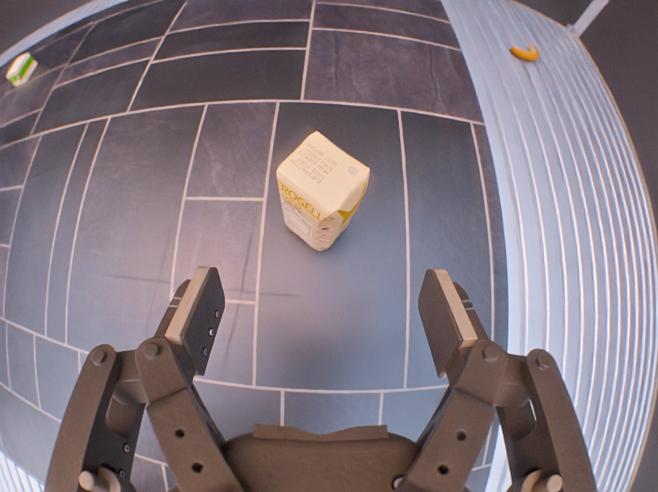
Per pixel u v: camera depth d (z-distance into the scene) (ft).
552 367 0.212
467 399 0.186
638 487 0.507
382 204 0.846
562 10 1.154
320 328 0.763
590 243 0.880
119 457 0.174
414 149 0.894
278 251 0.802
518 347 0.774
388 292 0.791
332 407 0.716
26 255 0.744
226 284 0.775
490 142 0.930
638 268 0.866
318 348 0.751
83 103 0.902
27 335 0.676
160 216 0.807
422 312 0.372
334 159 0.507
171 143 0.863
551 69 1.097
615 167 0.987
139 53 0.968
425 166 0.882
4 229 0.756
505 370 0.236
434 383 0.739
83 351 0.695
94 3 1.140
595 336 0.791
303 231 0.674
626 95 1.005
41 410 0.613
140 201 0.815
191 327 0.274
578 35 1.258
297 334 0.756
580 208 0.902
